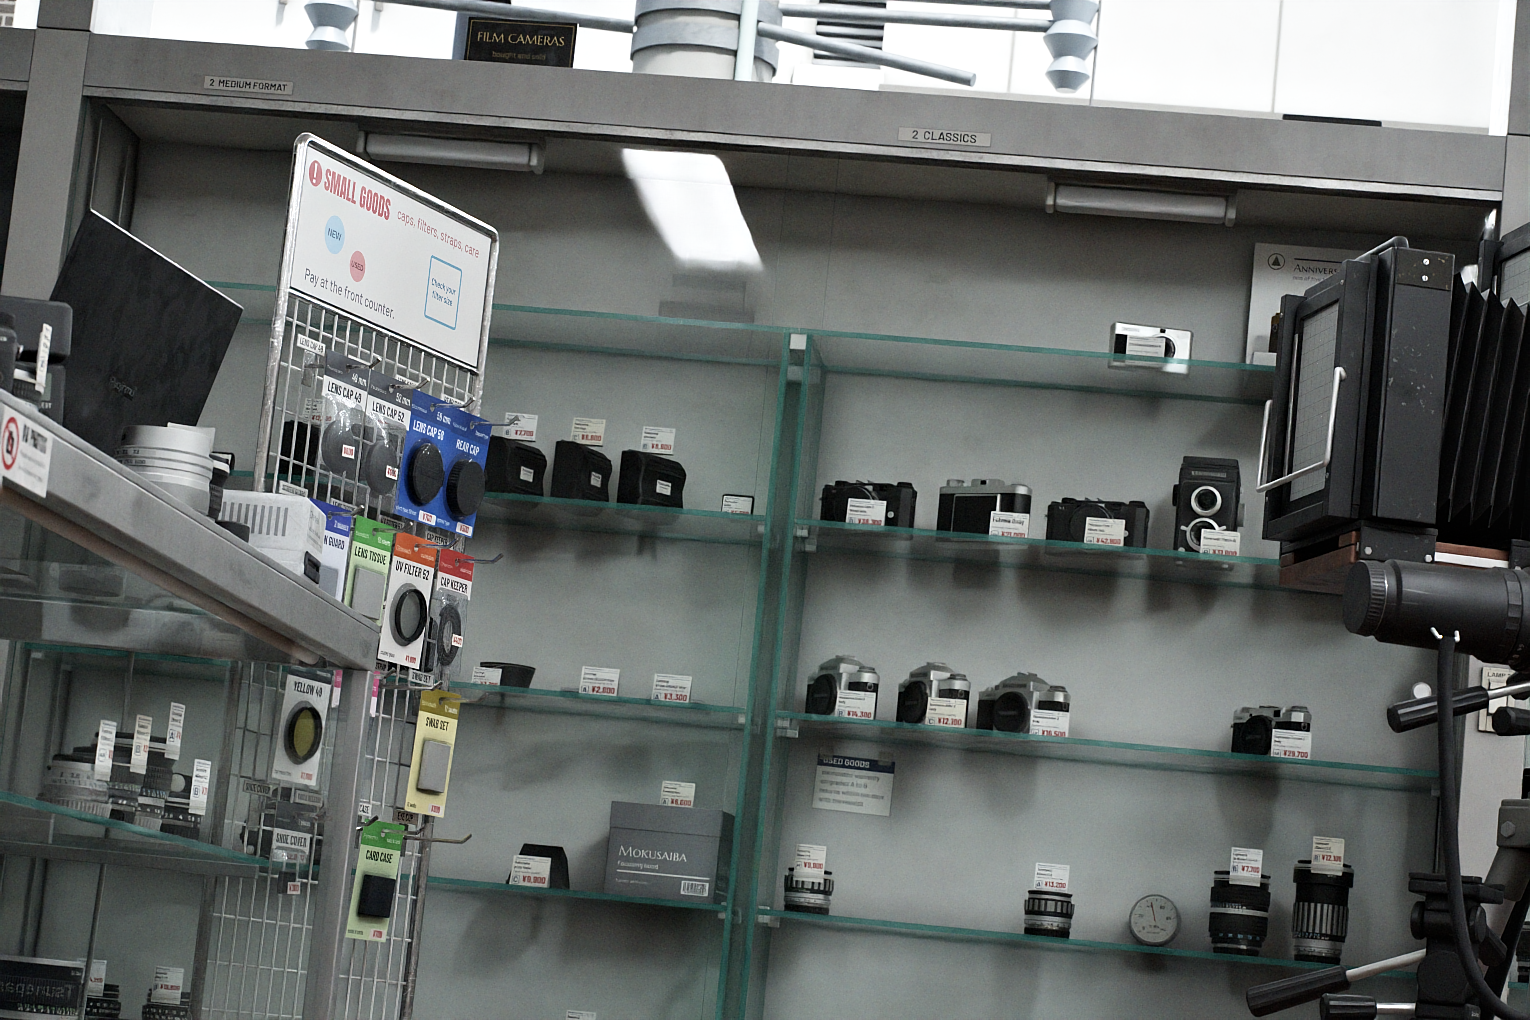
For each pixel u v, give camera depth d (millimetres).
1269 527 3332
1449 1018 3128
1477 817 4477
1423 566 2818
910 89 8279
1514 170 4601
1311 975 3204
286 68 4775
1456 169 4609
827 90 4702
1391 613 2798
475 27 4810
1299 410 3338
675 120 4714
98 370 2938
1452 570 2822
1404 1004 3150
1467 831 4476
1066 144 4661
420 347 3748
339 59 4770
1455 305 3209
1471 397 3214
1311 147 4631
